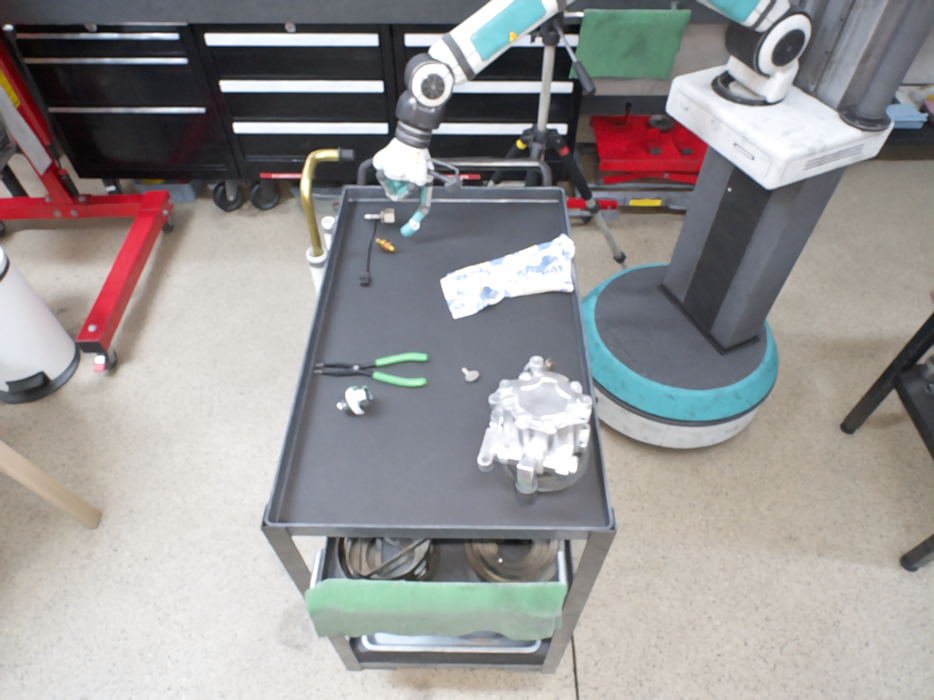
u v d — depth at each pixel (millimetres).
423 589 769
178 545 1645
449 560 1108
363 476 845
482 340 1004
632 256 2387
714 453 1822
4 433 1874
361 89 2118
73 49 2052
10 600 1554
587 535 777
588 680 1433
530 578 996
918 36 1023
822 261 2366
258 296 2252
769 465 1796
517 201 1246
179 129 2270
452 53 947
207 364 2046
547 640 1334
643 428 1737
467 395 933
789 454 1819
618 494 1737
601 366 1744
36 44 2041
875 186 2677
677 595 1557
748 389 1675
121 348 2092
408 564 1103
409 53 2048
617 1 1874
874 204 2595
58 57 2067
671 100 1303
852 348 2083
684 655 1467
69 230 2499
